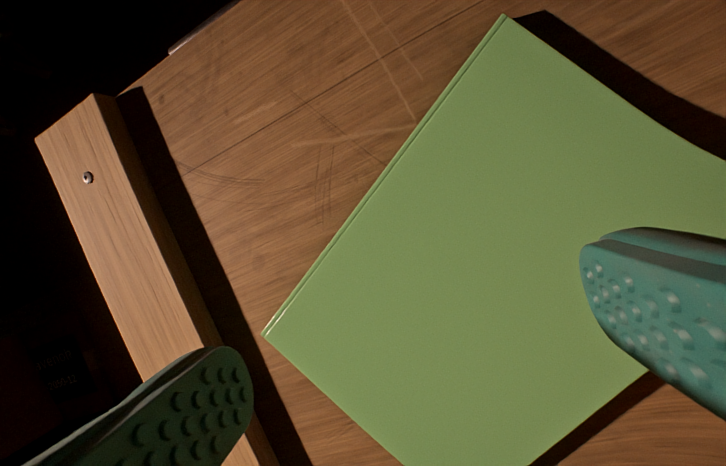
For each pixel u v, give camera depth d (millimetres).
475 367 209
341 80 217
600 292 56
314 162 229
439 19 197
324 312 230
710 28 168
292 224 240
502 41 180
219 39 234
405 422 226
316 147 227
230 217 252
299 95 225
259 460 256
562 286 189
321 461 262
